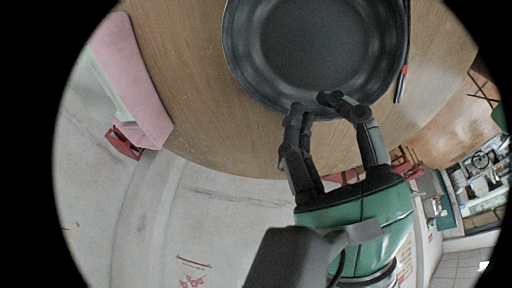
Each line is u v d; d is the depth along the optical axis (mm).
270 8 54
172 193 715
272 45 95
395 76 74
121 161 482
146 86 92
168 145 277
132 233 342
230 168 395
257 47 95
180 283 391
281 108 150
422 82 79
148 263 300
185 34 62
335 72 118
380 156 59
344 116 91
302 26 72
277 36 85
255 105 181
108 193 317
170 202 681
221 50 96
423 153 1225
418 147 1128
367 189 54
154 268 325
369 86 111
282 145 115
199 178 879
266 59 111
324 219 62
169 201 668
